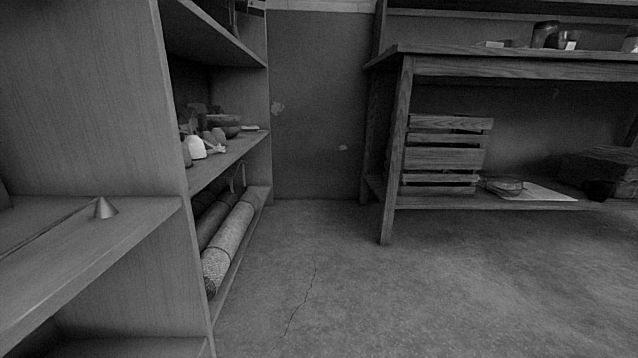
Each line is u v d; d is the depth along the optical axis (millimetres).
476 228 1422
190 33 673
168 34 691
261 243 1217
